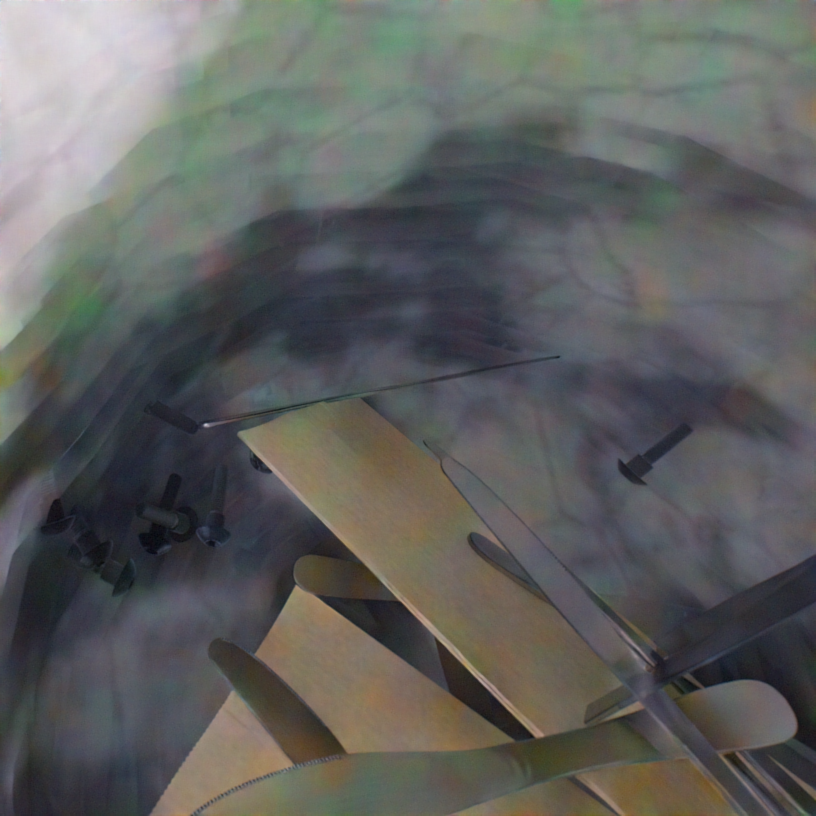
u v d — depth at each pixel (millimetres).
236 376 392
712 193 290
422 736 293
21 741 283
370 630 334
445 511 331
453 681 315
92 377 285
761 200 283
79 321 260
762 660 328
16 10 170
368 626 335
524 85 280
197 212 275
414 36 258
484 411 407
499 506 270
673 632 310
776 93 254
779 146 266
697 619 297
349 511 291
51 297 237
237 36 226
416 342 413
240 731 283
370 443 358
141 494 370
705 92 264
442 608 262
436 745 291
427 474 359
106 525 353
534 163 307
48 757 297
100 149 221
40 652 305
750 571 353
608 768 221
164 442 374
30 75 185
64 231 228
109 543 303
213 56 226
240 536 359
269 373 406
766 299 306
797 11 235
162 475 379
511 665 252
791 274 294
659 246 318
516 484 380
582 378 395
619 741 225
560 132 293
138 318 293
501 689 237
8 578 262
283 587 344
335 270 356
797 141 262
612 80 272
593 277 346
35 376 245
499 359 411
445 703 308
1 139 186
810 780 279
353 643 323
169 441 378
